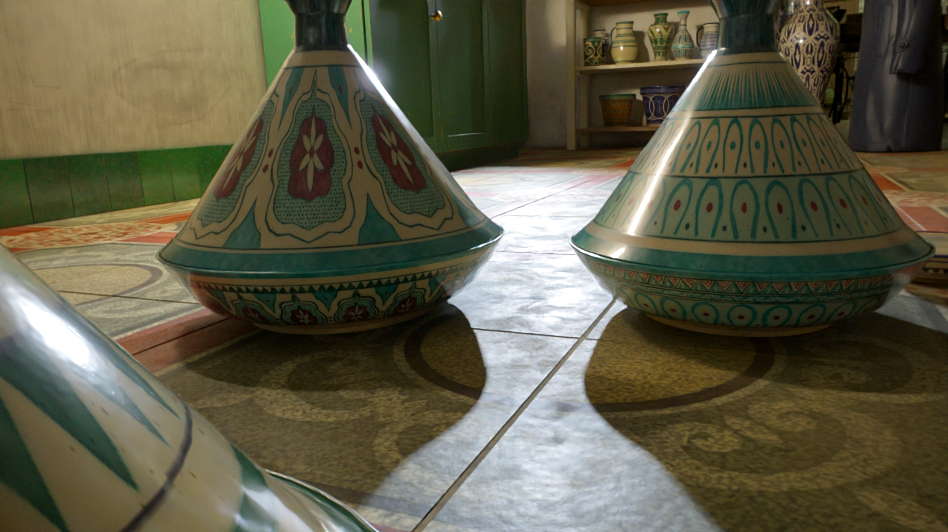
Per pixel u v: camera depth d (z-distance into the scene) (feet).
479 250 2.144
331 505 0.789
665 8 13.200
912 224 3.752
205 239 2.033
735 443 1.364
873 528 1.074
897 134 9.121
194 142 6.595
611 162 9.473
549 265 3.065
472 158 9.832
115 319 2.446
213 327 2.297
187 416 0.561
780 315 1.809
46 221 5.271
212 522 0.474
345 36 2.265
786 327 1.871
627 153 11.472
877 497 1.158
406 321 2.286
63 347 0.459
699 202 1.885
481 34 9.469
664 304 1.927
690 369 1.763
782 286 1.732
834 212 1.812
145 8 6.015
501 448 1.380
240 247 1.950
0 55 4.919
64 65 5.361
